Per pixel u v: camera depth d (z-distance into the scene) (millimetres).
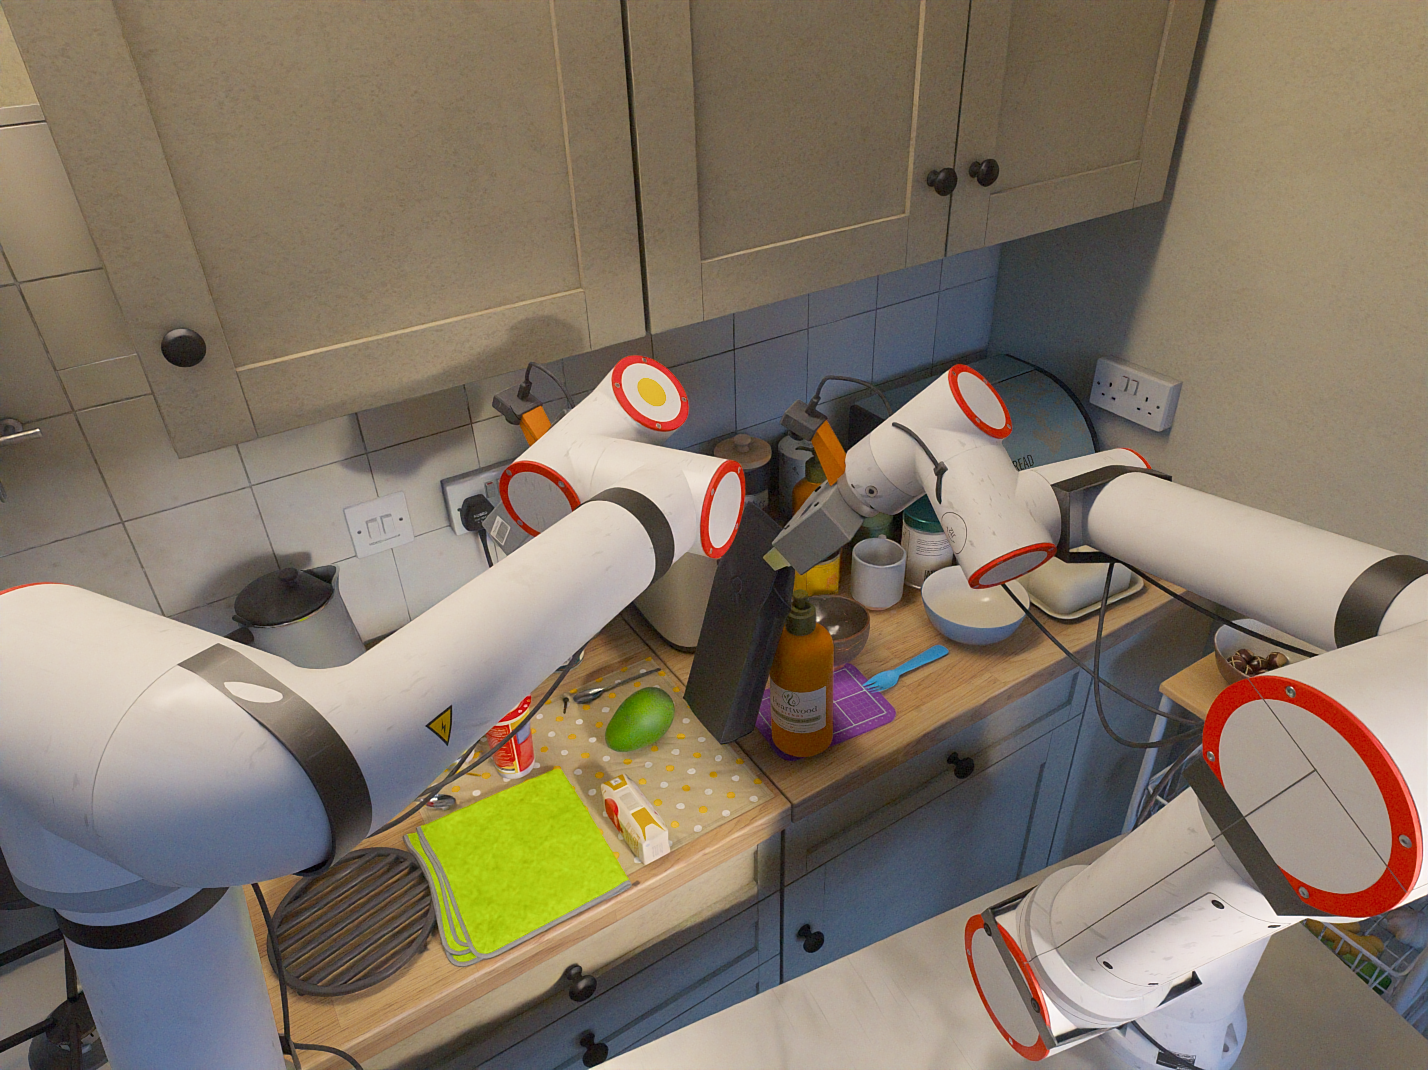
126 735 423
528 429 948
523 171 940
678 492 718
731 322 1551
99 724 430
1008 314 1857
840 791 1211
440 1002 981
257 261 849
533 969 1072
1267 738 472
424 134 876
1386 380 1318
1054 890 761
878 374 1787
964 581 1464
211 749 421
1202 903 571
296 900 1057
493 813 1160
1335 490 1426
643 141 984
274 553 1315
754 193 1092
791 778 1200
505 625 542
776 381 1660
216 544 1266
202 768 419
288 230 851
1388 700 433
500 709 533
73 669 451
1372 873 431
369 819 456
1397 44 1185
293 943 1015
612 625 1470
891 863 1435
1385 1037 903
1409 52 1177
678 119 993
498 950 1012
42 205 1005
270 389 897
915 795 1363
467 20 852
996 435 837
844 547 1623
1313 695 441
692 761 1229
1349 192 1283
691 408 1587
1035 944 745
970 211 1275
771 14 1005
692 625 1374
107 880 484
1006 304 1854
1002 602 1440
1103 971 692
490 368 1007
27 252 1016
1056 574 1439
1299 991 944
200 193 803
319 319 900
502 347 1004
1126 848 647
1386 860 423
